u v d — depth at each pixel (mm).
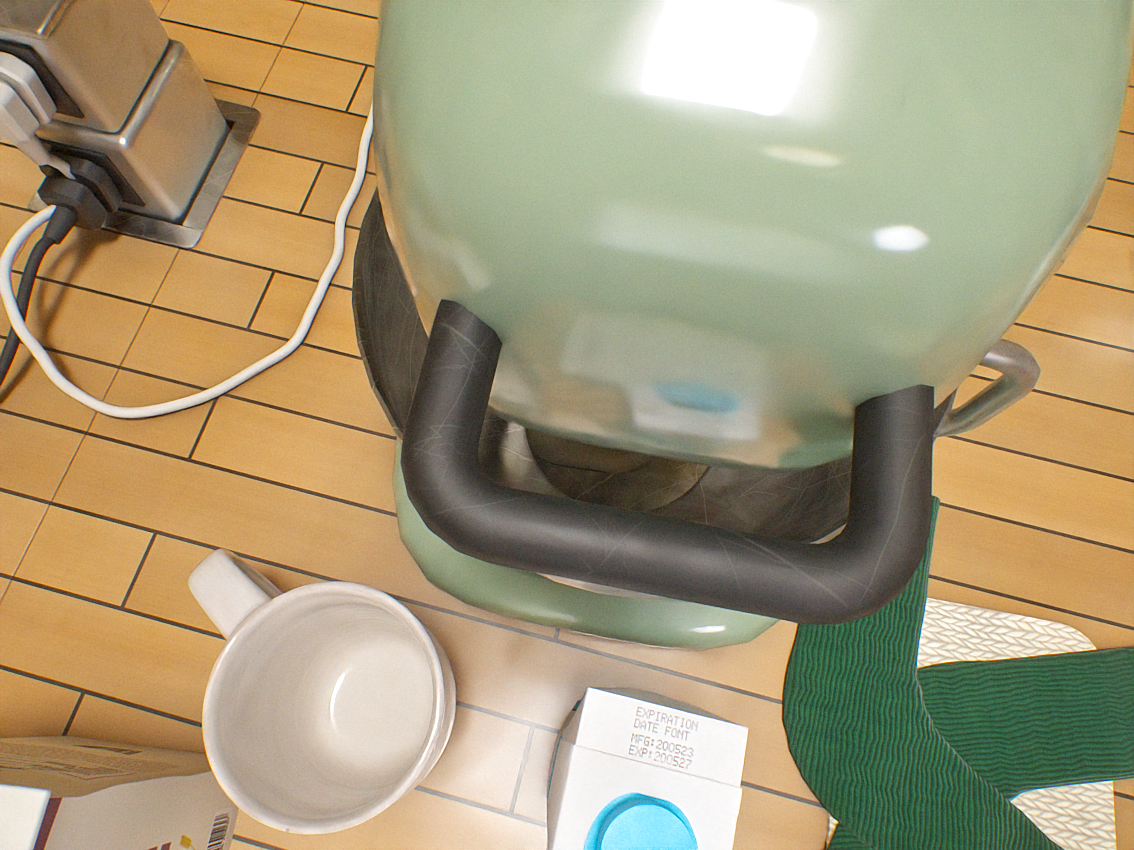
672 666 399
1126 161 516
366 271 265
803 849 371
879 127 94
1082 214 107
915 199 95
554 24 96
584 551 111
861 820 367
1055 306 476
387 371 291
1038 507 432
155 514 420
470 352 121
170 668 393
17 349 452
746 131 95
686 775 256
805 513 312
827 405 125
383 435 439
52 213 438
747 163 96
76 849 247
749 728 389
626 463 327
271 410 443
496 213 104
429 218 112
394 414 241
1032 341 468
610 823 238
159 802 297
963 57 93
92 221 449
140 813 284
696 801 254
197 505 423
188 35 537
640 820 239
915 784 373
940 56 93
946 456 441
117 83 407
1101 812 376
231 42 535
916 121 93
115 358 452
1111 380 460
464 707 390
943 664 396
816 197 96
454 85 100
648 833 237
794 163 95
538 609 377
